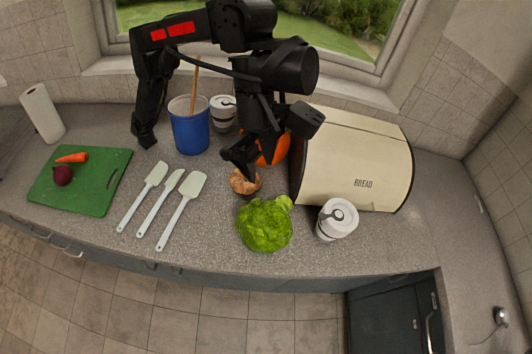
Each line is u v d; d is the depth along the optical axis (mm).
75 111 703
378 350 718
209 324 1045
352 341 944
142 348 856
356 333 937
